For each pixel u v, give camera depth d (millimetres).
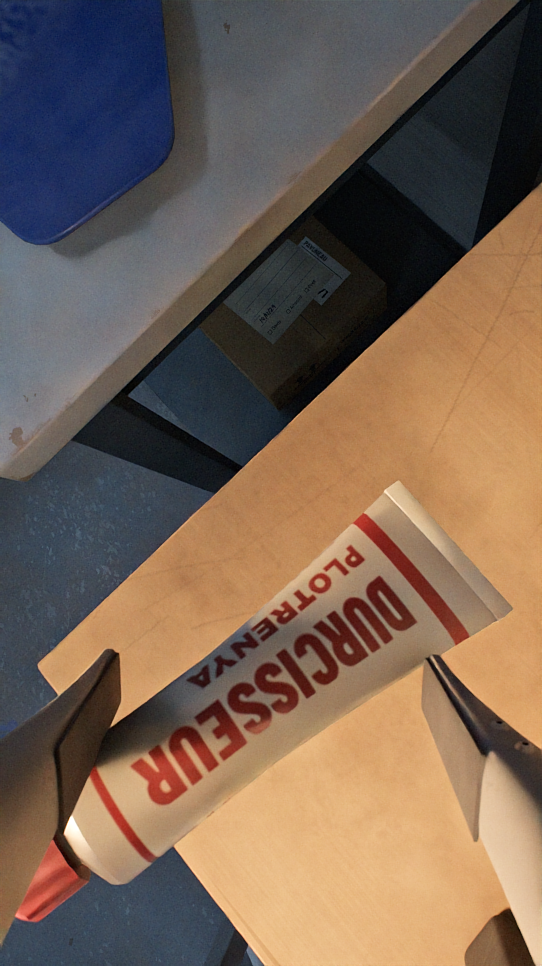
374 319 1095
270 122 367
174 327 389
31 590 1335
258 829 324
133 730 151
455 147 895
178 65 382
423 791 312
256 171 365
